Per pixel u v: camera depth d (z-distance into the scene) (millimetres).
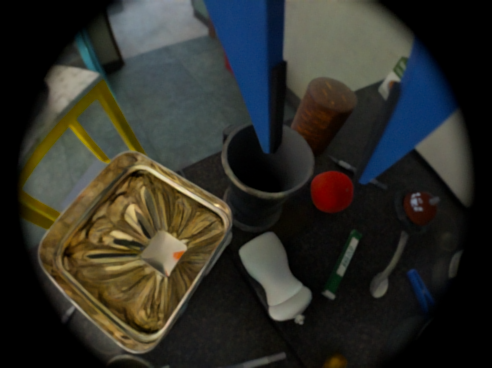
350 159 372
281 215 310
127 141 654
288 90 1546
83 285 156
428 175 376
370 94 472
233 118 1479
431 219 292
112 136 1319
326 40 1071
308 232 302
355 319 252
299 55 1294
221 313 245
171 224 236
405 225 315
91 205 170
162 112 1448
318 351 232
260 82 57
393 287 274
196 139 1365
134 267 212
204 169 334
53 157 1207
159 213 237
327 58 1131
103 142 1292
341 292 267
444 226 327
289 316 207
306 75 1335
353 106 267
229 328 238
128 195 212
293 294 216
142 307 180
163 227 238
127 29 1985
